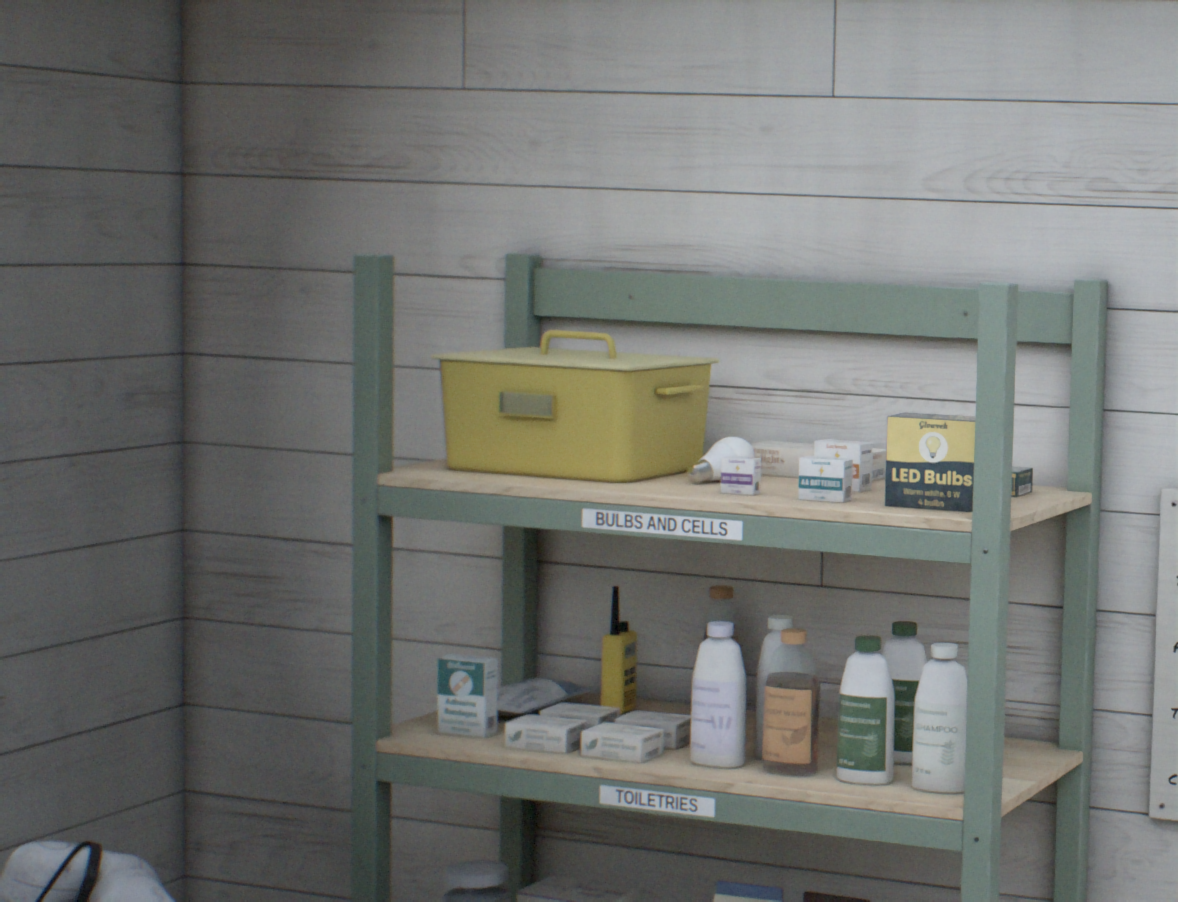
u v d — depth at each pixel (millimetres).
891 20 3184
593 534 3386
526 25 3349
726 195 3279
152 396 3510
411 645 3494
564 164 3350
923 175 3188
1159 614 3119
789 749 2937
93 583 3415
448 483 2989
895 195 3203
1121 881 3188
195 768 3628
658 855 3399
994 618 2778
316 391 3506
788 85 3236
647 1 3289
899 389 3225
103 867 2566
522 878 3426
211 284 3546
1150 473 3128
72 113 3315
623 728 3029
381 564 3039
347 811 3554
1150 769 3142
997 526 2767
